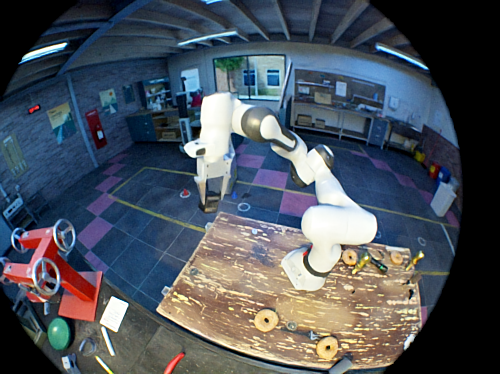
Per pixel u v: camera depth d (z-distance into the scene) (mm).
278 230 879
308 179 673
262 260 747
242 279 682
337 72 3431
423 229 1358
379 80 2871
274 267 710
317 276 534
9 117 1404
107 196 2710
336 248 481
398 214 1703
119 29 1676
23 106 1649
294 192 2369
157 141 4611
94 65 2903
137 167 3509
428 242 1176
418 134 2617
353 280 573
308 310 524
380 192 2141
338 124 4264
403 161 2960
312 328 461
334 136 4257
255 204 2247
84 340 400
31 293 343
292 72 4031
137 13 1369
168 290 714
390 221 1647
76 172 3384
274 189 2468
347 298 517
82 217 2285
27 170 2125
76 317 485
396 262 545
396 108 2958
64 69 2036
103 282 675
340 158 3138
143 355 419
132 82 4231
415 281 416
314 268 531
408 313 336
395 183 2278
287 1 1443
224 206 2269
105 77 3352
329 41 2915
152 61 4541
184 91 2950
